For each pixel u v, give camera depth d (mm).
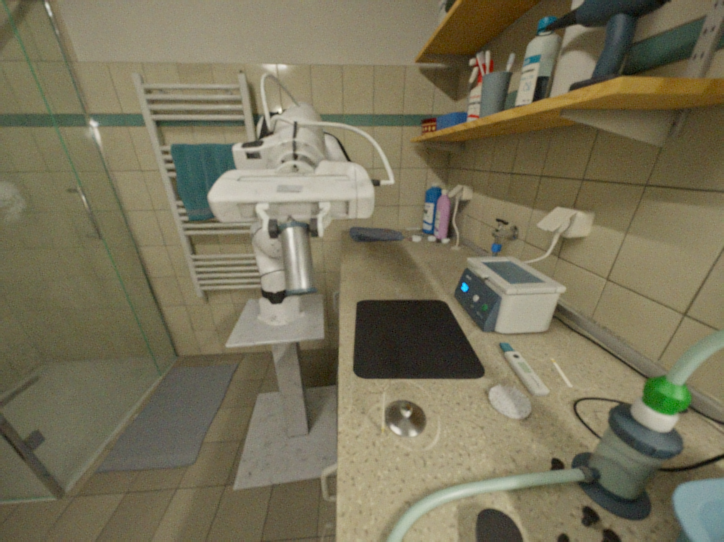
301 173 358
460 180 1356
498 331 638
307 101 1330
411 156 1467
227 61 1250
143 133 1340
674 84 339
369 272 1007
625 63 554
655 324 516
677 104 412
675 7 468
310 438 1326
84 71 1225
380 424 432
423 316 717
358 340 624
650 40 507
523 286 597
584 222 639
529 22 828
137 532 1005
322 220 316
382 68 1295
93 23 1165
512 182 939
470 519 317
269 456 1247
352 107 1354
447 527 311
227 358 1882
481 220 1163
